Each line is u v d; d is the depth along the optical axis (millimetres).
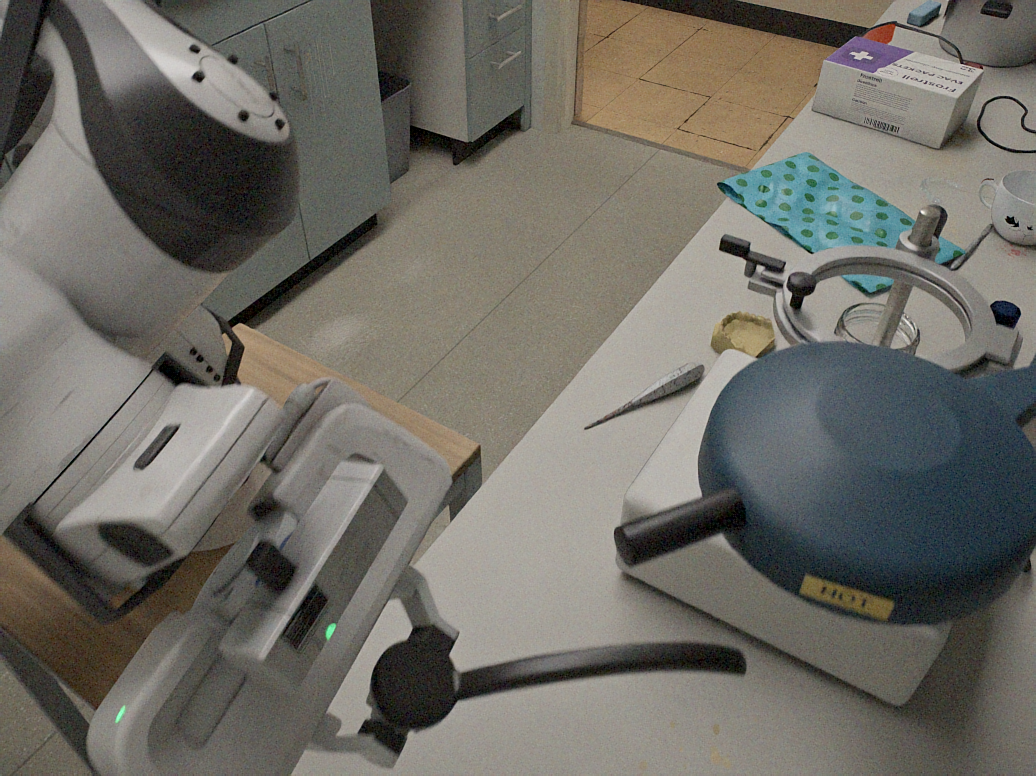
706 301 1001
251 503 408
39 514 318
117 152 332
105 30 341
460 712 643
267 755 352
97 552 319
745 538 366
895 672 608
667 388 878
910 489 346
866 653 613
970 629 692
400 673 404
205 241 357
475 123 2812
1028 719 638
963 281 579
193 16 1758
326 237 2380
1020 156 1251
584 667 400
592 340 2279
